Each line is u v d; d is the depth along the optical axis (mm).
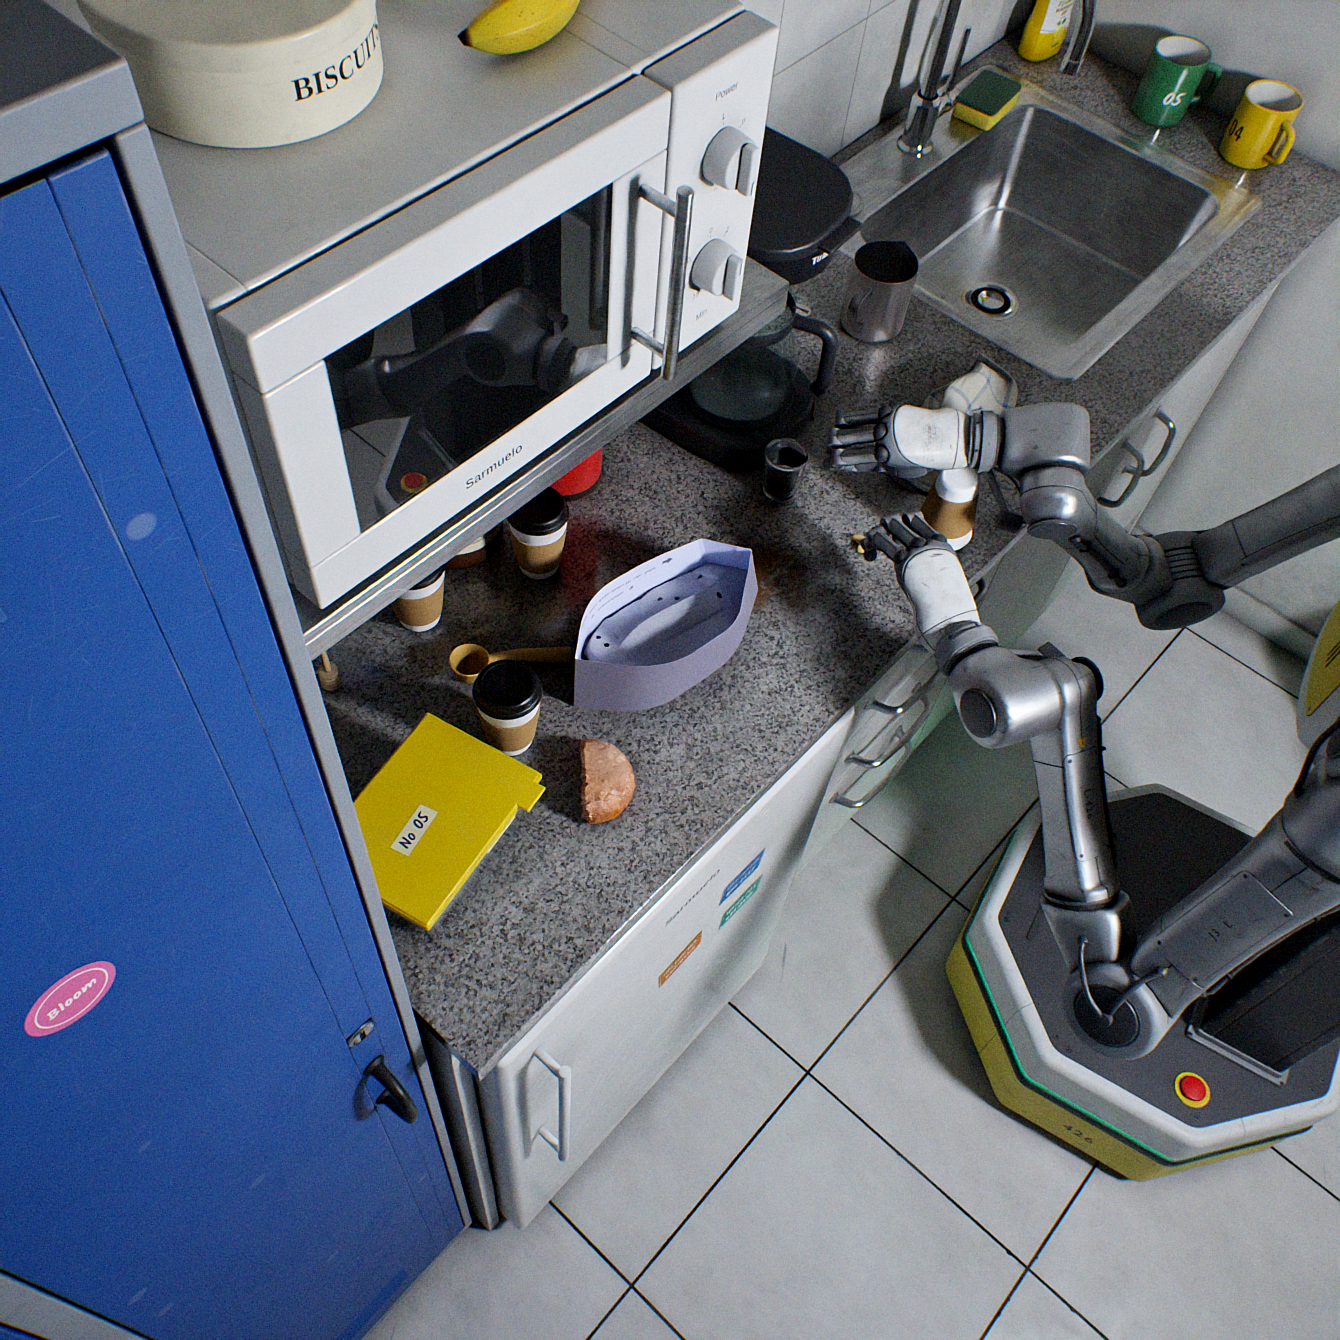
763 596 1436
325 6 758
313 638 926
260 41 735
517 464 989
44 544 463
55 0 857
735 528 1490
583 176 836
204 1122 889
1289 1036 1729
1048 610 2592
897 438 1360
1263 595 2537
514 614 1400
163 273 431
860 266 1665
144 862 635
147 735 575
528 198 807
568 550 1455
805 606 1432
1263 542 1496
